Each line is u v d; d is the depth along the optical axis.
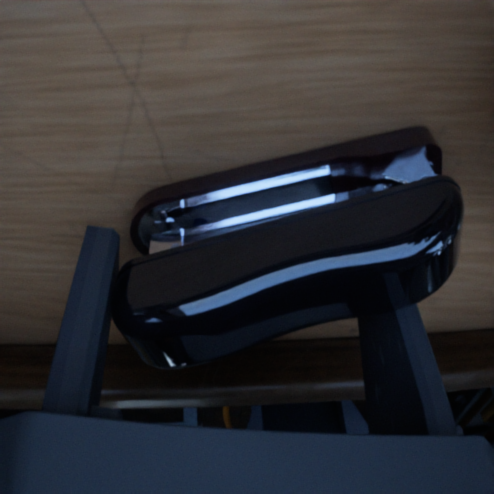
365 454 0.096
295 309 0.132
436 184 0.132
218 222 0.154
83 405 0.104
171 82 0.134
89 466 0.085
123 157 0.149
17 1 0.114
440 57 0.133
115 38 0.124
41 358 0.205
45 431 0.087
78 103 0.135
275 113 0.143
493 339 0.225
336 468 0.093
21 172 0.150
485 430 2.315
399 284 0.128
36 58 0.125
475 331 0.228
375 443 0.097
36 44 0.122
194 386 0.201
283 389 0.204
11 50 0.123
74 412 0.102
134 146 0.147
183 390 0.200
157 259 0.138
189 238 0.153
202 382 0.203
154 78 0.132
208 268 0.131
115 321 0.132
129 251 0.177
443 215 0.126
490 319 0.226
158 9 0.119
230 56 0.130
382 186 0.148
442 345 0.221
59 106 0.135
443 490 0.093
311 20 0.124
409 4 0.122
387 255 0.123
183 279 0.131
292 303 0.130
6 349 0.206
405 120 0.148
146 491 0.084
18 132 0.140
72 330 0.115
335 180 0.152
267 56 0.131
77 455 0.085
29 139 0.142
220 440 0.092
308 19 0.124
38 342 0.211
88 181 0.154
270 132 0.147
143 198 0.157
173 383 0.201
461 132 0.152
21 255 0.174
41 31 0.120
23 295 0.189
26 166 0.148
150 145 0.147
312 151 0.151
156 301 0.128
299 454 0.093
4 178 0.150
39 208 0.160
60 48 0.124
